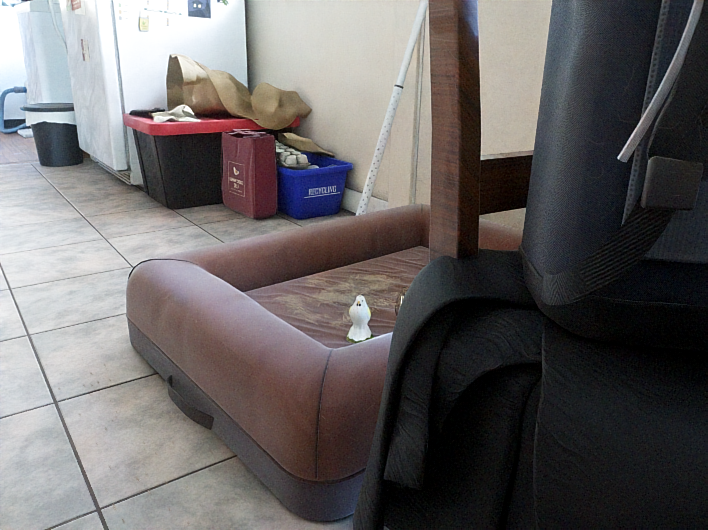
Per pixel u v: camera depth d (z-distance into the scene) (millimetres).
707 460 310
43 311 1550
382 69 2246
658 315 389
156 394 1190
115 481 950
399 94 1944
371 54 2284
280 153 2429
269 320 1038
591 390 366
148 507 898
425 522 583
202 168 2537
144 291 1247
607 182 371
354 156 2499
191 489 937
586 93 372
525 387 419
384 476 503
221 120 2492
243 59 2974
